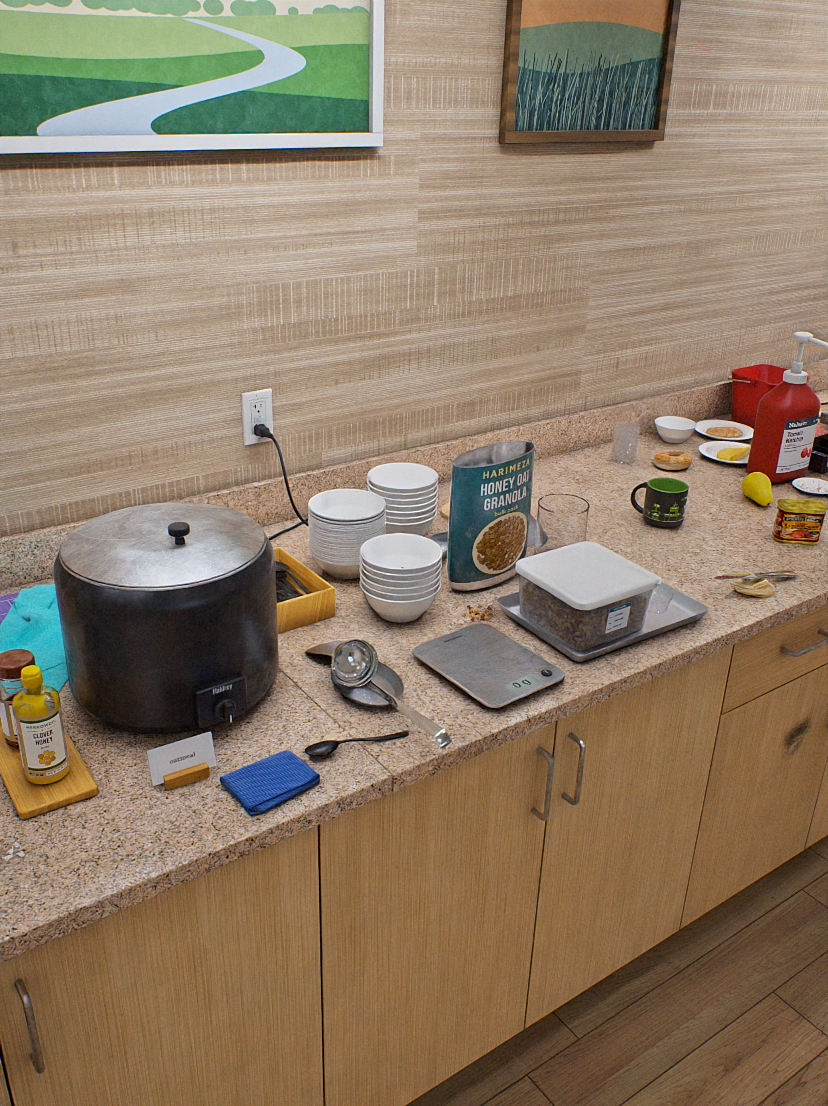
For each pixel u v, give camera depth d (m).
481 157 2.201
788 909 2.455
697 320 2.829
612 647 1.747
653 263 2.640
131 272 1.847
